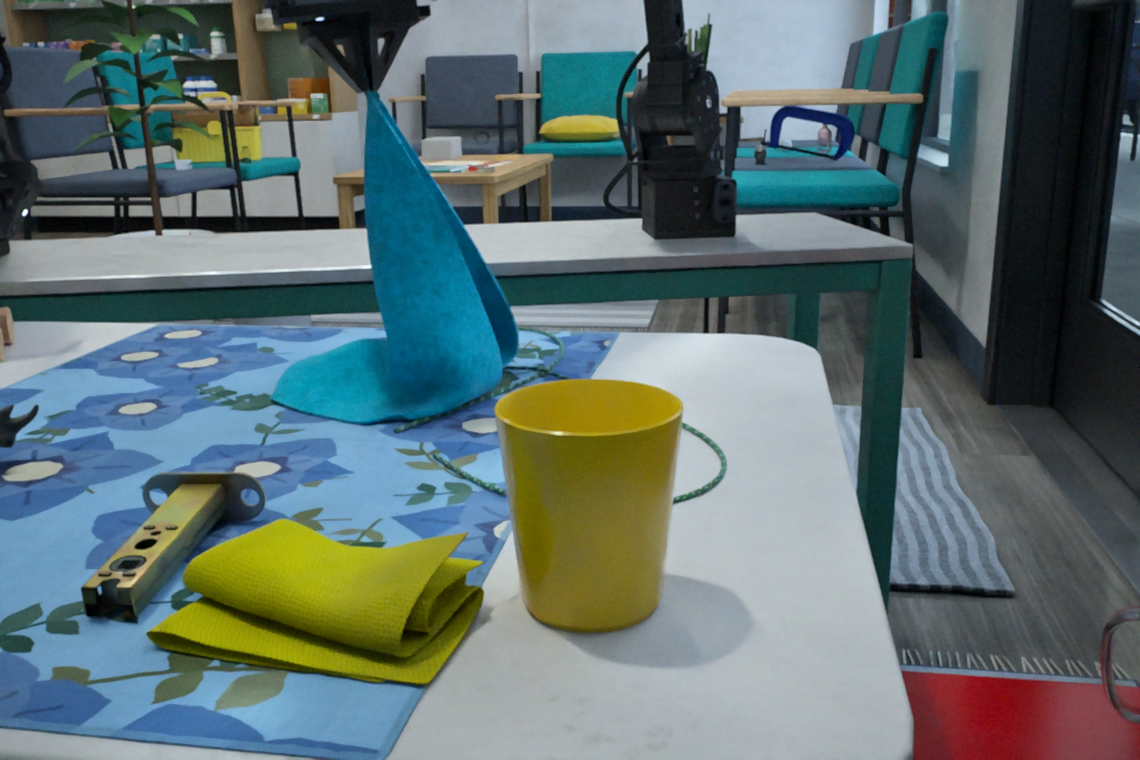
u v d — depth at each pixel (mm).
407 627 400
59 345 903
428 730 351
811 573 457
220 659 397
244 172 3873
